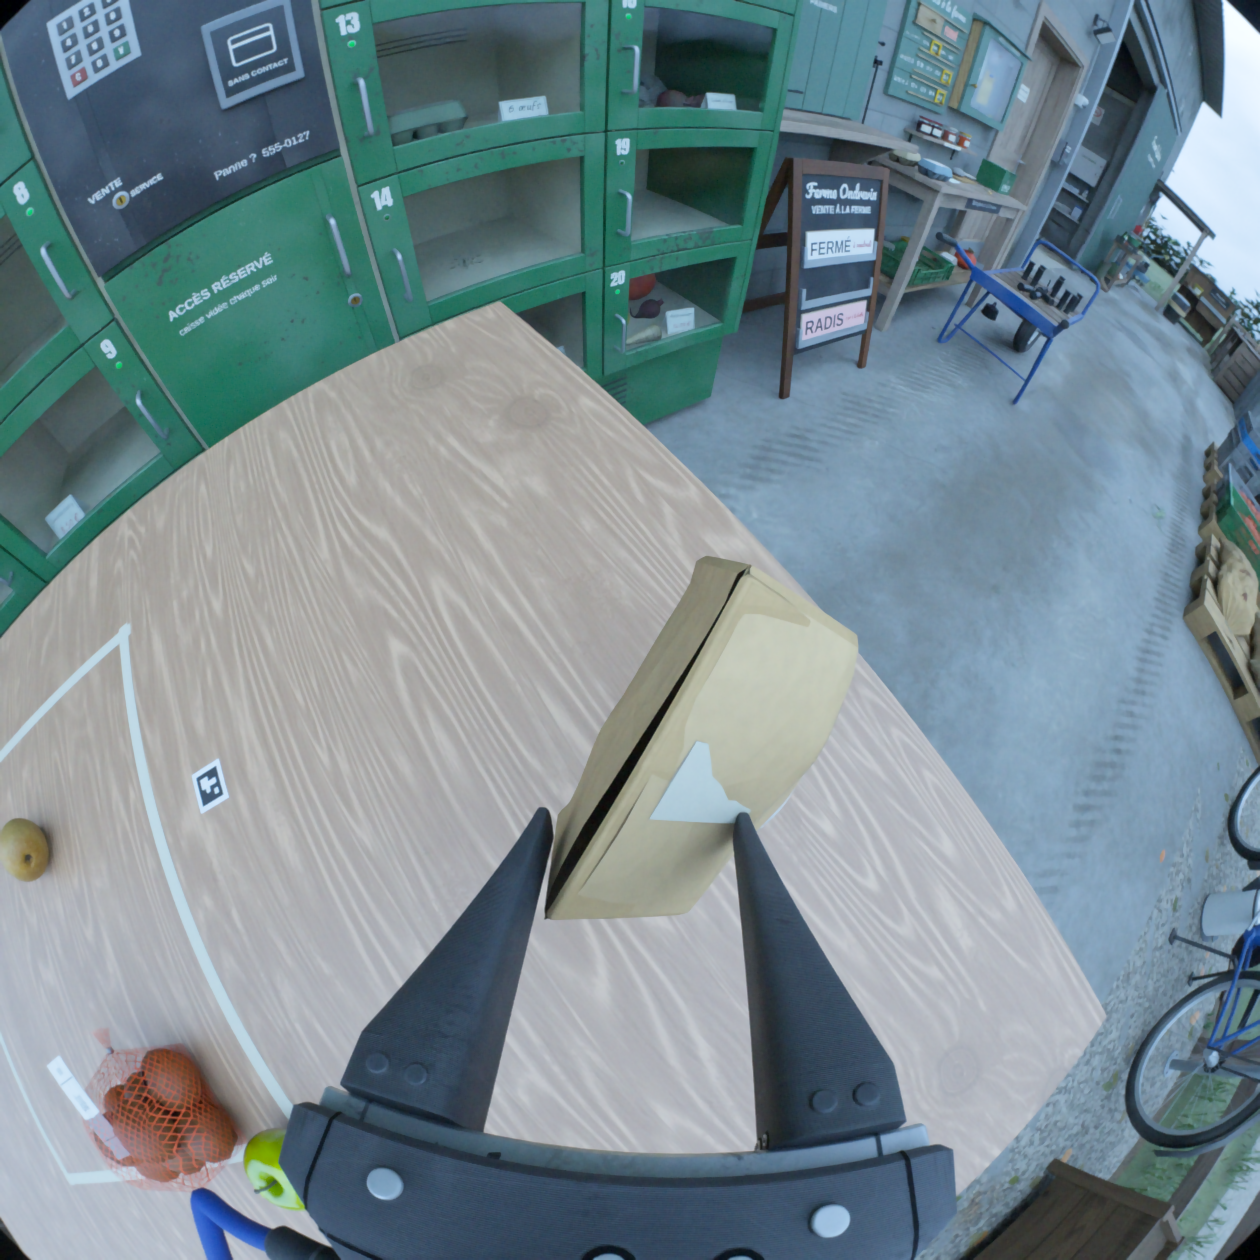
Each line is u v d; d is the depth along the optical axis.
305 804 0.350
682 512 0.486
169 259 0.367
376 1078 0.056
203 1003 0.258
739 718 0.113
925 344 1.926
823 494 1.434
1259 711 1.019
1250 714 1.071
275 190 0.400
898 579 1.317
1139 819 0.999
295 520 0.470
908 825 0.363
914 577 1.324
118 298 0.346
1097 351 2.396
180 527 0.466
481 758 0.378
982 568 1.357
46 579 0.508
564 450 0.516
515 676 0.408
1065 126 1.387
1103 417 1.926
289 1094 0.236
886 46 0.829
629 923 0.330
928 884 0.341
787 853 0.355
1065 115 1.270
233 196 0.373
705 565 0.138
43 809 0.298
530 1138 0.247
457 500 0.484
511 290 0.798
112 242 0.281
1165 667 1.239
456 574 0.447
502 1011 0.084
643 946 0.323
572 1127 0.254
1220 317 3.482
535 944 0.320
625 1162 0.052
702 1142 0.250
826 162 0.987
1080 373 2.126
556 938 0.323
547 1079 0.273
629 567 0.456
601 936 0.325
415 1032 0.067
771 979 0.081
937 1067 0.267
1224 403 2.997
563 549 0.462
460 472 0.500
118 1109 0.124
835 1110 0.051
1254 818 0.935
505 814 0.361
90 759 0.336
